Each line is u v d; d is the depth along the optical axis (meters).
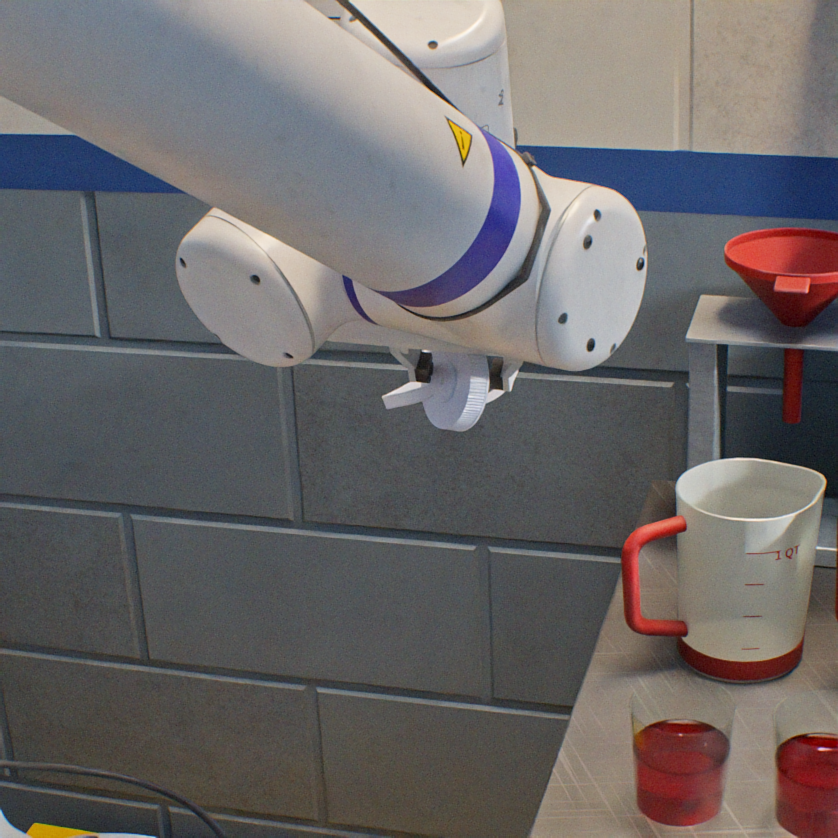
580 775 1.301
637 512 1.797
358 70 0.760
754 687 1.398
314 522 1.909
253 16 0.697
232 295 0.999
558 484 1.808
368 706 1.986
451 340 0.970
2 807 2.206
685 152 1.631
